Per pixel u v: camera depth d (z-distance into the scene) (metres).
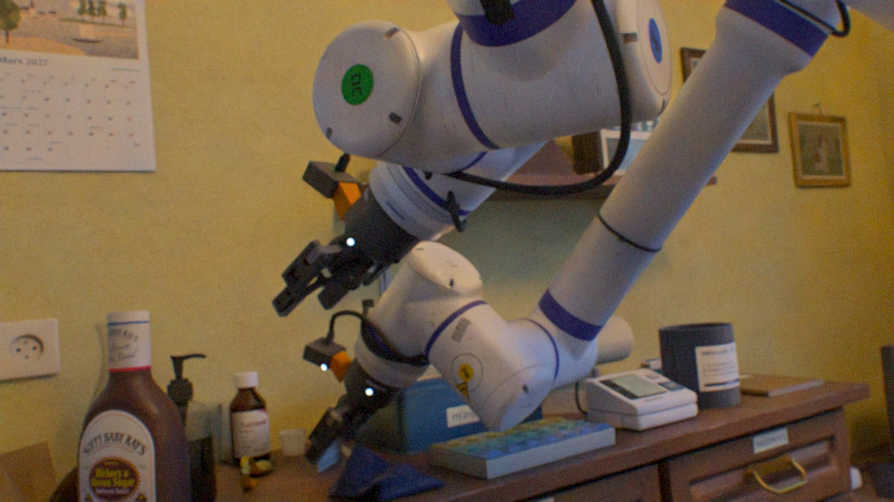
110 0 1.119
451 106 0.517
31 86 1.052
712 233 1.812
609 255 0.884
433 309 0.874
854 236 2.143
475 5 0.443
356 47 0.537
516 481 0.882
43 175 1.054
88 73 1.093
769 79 0.796
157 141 1.141
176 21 1.171
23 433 1.015
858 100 2.217
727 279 1.828
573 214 1.578
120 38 1.121
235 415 1.084
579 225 1.585
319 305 1.258
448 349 0.856
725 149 0.833
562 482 0.918
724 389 1.201
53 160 1.058
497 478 0.895
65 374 1.048
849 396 1.261
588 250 0.900
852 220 2.145
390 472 0.867
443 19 1.443
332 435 0.955
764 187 1.938
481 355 0.837
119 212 1.103
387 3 1.379
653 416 1.089
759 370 1.863
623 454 0.976
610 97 0.468
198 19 1.190
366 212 0.714
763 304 1.894
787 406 1.170
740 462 1.129
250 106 1.223
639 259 0.884
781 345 1.919
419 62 0.515
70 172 1.073
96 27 1.105
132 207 1.113
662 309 1.697
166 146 1.147
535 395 0.848
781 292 1.938
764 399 1.238
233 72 1.213
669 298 1.713
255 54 1.236
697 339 1.204
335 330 1.269
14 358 1.014
